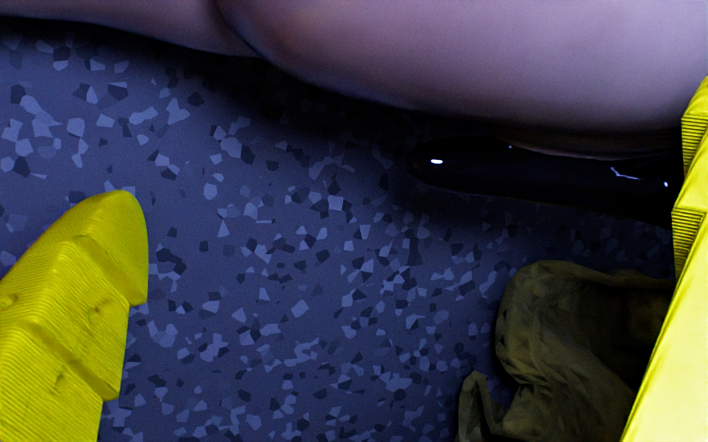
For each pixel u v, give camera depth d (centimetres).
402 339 16.2
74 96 13.0
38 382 7.2
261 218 14.5
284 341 15.4
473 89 8.0
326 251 15.1
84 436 7.6
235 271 14.7
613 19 7.3
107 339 8.0
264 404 15.7
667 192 10.9
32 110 12.9
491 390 17.2
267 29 8.1
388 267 15.6
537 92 8.0
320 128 14.3
